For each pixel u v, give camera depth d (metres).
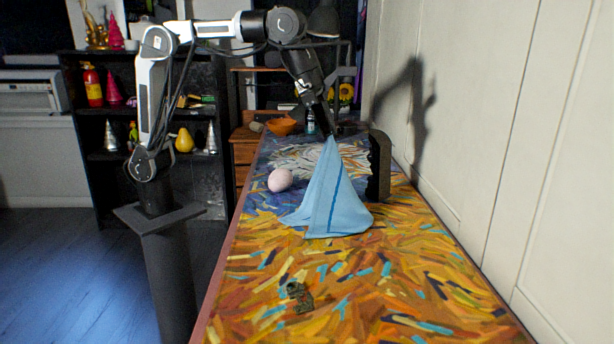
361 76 2.209
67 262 1.873
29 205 2.455
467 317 0.506
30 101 2.145
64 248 1.994
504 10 0.540
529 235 0.488
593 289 0.388
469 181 0.652
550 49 0.443
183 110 1.919
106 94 2.038
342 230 0.709
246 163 1.968
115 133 2.220
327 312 0.514
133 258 1.908
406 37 1.023
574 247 0.414
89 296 1.631
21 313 1.531
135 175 0.805
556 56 0.432
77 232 2.155
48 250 1.976
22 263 1.863
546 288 0.461
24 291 1.661
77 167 2.368
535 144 0.471
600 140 0.378
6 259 1.896
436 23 0.821
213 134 2.023
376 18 1.407
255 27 0.641
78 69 1.938
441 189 0.796
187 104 1.984
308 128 1.404
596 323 0.384
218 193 2.384
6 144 2.301
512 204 0.522
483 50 0.615
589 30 0.390
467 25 0.672
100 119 2.153
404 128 1.046
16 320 1.494
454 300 0.538
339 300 0.537
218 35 0.669
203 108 1.943
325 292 0.554
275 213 0.797
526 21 0.489
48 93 2.129
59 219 2.305
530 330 0.483
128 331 1.440
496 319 0.503
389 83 1.240
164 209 0.852
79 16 2.033
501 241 0.551
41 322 1.484
